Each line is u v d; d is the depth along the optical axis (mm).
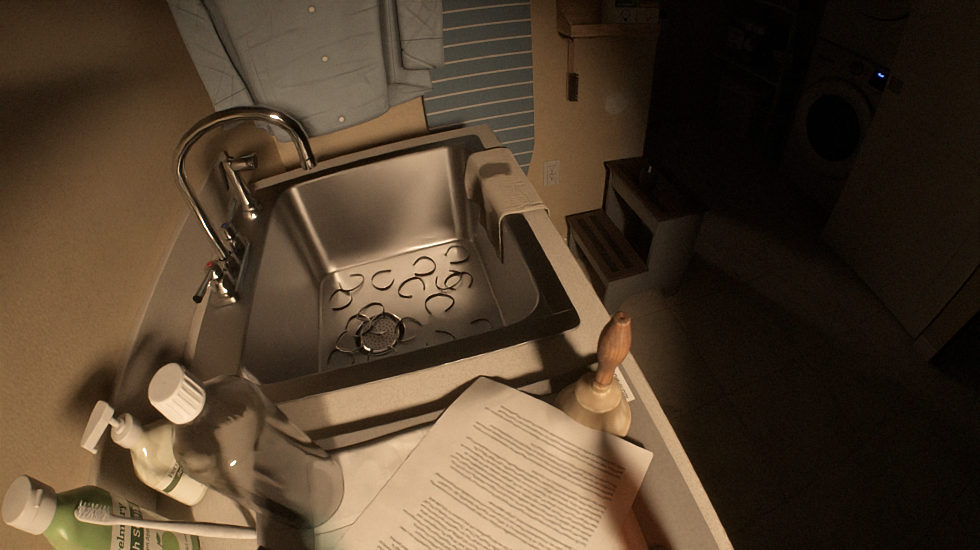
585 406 350
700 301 1652
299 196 806
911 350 1312
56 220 292
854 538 875
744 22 2190
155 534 255
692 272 1773
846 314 1509
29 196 251
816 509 981
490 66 1146
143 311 426
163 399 186
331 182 810
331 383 454
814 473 1068
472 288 888
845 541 878
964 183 953
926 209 1168
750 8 2308
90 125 352
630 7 1069
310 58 620
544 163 1543
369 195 858
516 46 1118
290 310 707
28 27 224
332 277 946
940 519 804
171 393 189
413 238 967
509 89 1218
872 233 1507
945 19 794
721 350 1471
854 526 902
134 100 452
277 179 825
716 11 2300
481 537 321
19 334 224
